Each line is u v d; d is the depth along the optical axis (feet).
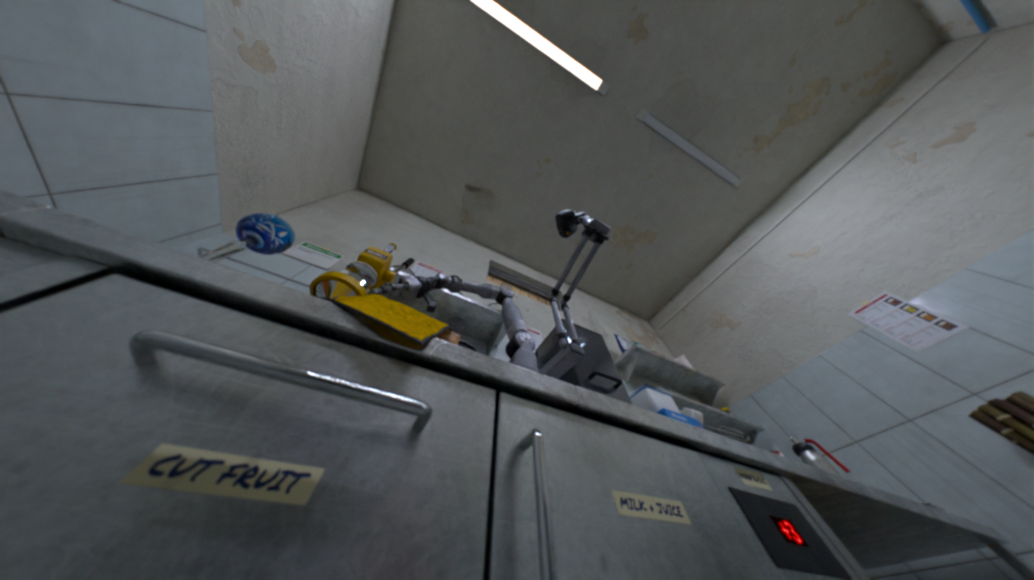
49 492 0.534
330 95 4.380
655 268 8.108
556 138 6.158
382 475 0.809
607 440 1.356
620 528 1.024
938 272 4.143
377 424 0.914
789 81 5.584
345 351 1.072
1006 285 3.586
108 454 0.604
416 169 6.521
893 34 5.182
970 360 3.593
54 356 0.686
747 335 6.198
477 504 0.865
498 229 7.393
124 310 0.834
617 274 8.223
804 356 5.144
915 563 3.357
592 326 6.738
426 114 5.890
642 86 5.624
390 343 1.158
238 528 0.607
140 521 0.556
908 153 5.022
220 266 1.065
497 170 6.540
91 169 2.165
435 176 6.613
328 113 4.523
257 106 3.281
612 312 8.227
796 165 6.497
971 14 4.559
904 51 5.323
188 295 1.007
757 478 1.725
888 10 4.996
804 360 5.120
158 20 2.153
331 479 0.747
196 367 0.805
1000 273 3.662
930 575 3.246
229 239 3.537
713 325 7.030
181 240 3.103
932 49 5.308
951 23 4.915
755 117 5.940
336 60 4.169
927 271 4.243
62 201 2.093
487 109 5.842
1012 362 3.338
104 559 0.506
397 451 0.878
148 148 2.449
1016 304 3.470
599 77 5.538
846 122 5.998
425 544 0.732
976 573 3.026
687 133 6.110
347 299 1.485
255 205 3.920
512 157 6.378
